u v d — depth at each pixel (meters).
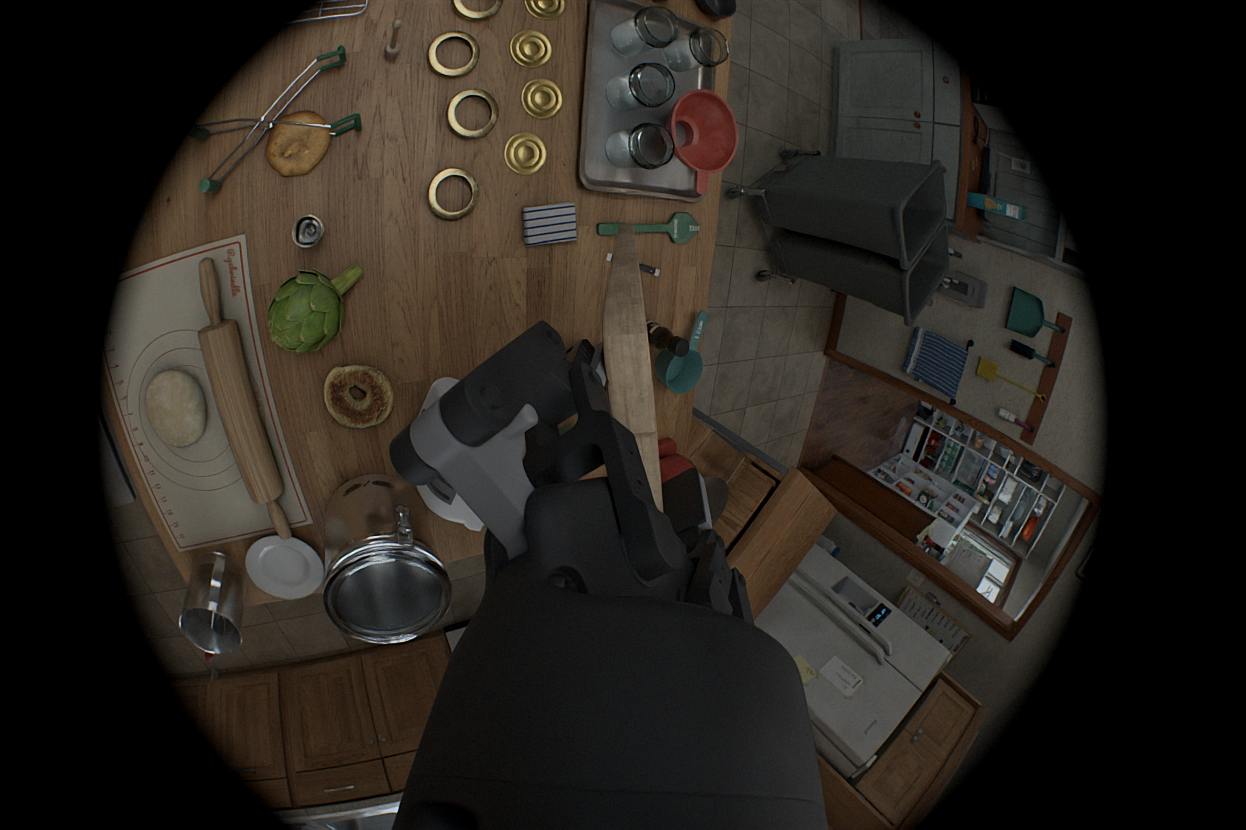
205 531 0.504
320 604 1.650
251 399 0.458
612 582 0.083
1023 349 1.492
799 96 1.734
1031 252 1.327
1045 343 1.383
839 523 2.834
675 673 0.052
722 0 0.520
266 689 1.421
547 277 0.651
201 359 0.423
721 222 1.863
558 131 0.551
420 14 0.371
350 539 0.504
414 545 0.519
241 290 0.424
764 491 1.239
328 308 0.438
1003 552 3.325
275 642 1.585
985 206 1.261
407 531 0.537
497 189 0.552
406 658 1.795
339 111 0.393
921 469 4.313
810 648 1.743
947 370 1.910
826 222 1.486
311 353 0.516
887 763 1.281
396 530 0.523
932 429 4.203
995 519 3.511
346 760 1.249
